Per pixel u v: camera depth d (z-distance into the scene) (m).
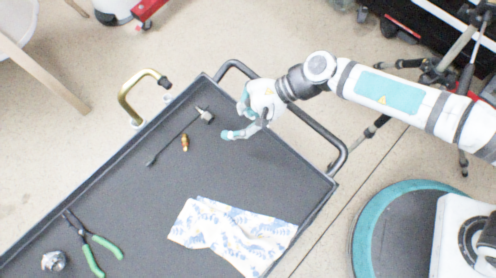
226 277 0.745
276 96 0.724
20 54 1.403
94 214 0.796
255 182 0.823
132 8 1.865
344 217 1.599
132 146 0.858
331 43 1.964
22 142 1.741
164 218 0.792
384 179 1.666
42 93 1.846
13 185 1.659
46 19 2.032
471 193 1.640
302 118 0.843
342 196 1.636
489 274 0.830
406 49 1.948
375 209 1.376
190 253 0.763
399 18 1.751
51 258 0.727
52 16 2.040
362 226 1.370
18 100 1.831
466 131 0.529
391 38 1.977
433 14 1.597
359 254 1.330
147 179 0.826
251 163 0.841
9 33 1.398
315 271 1.512
